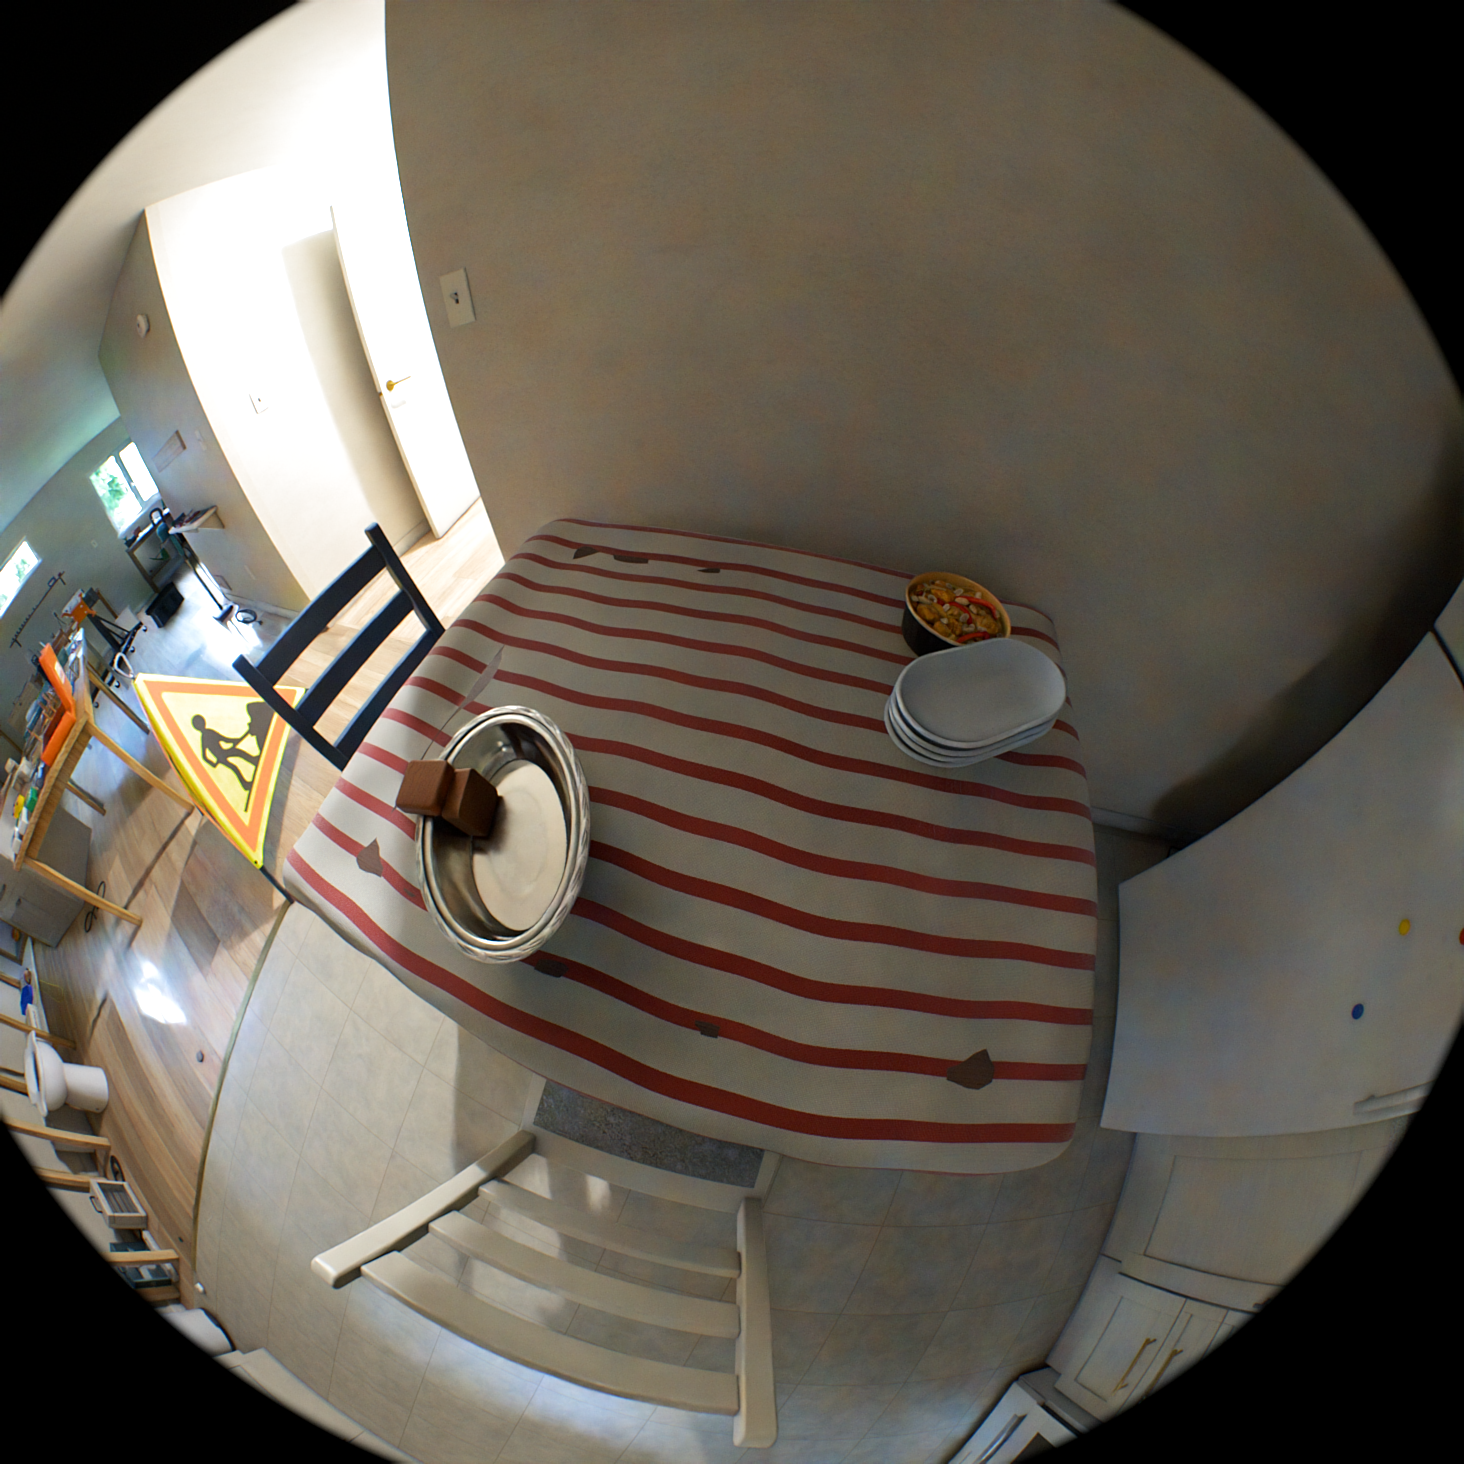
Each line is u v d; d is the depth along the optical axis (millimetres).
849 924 380
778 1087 293
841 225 356
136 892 888
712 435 687
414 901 393
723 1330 138
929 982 339
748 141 276
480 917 356
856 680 553
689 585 672
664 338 564
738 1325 146
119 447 1623
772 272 441
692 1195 398
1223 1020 381
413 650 799
